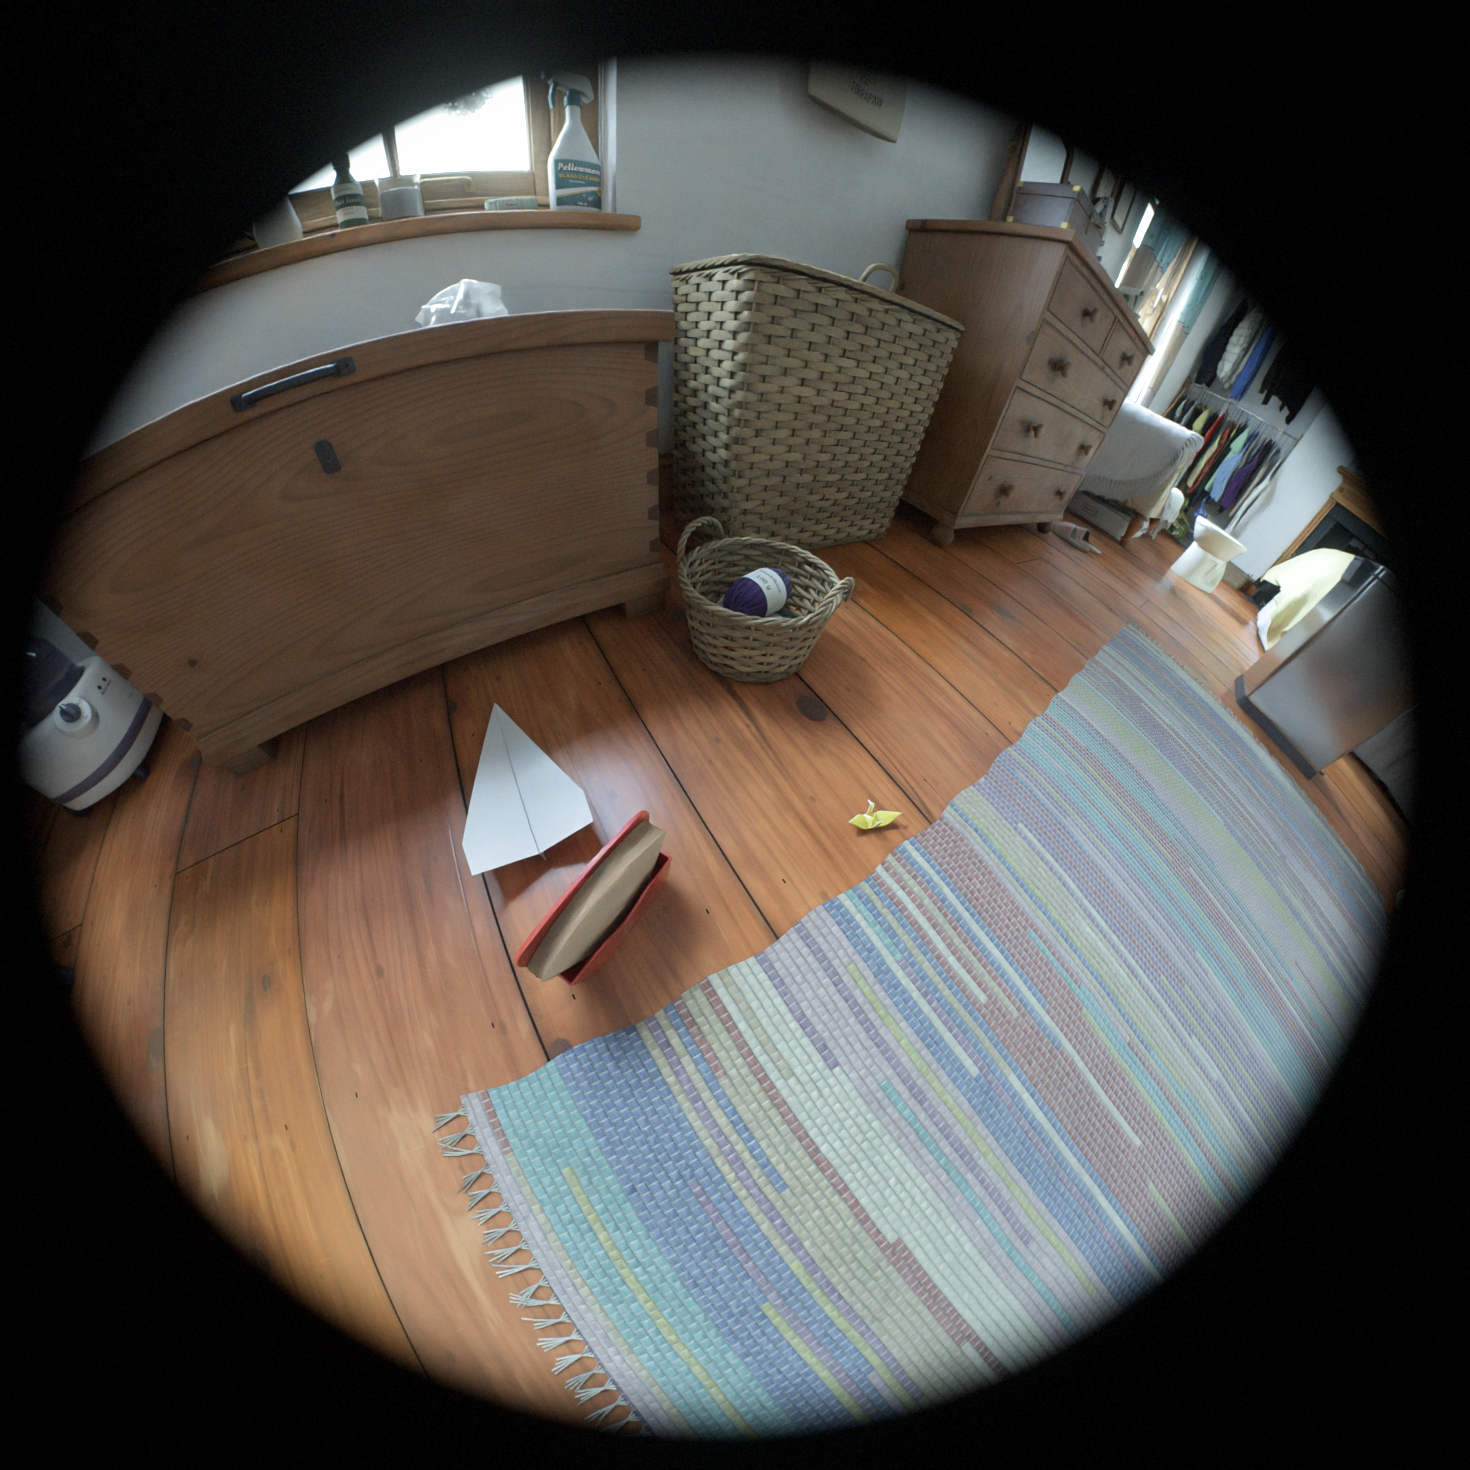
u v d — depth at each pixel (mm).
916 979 394
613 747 560
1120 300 514
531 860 452
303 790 463
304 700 463
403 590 464
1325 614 555
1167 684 830
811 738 597
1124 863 488
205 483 222
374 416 295
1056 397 758
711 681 652
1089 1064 319
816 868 476
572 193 377
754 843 491
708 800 522
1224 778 629
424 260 369
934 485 1002
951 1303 179
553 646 678
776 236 571
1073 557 1325
